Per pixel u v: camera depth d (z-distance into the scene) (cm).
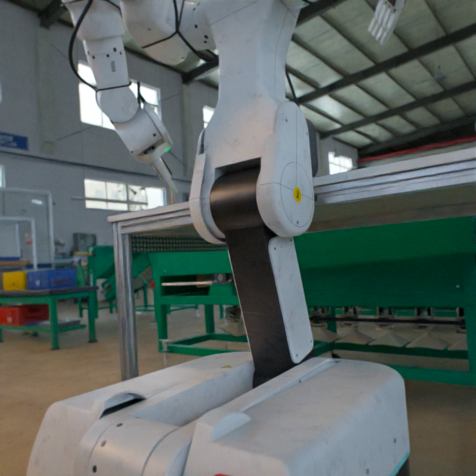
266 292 88.8
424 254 164.9
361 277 180.4
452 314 322.4
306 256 196.1
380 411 71.8
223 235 93.1
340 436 59.6
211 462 55.3
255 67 87.3
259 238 86.1
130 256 135.1
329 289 189.4
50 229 942.9
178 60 107.6
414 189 81.1
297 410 66.9
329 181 90.3
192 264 240.0
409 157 2974.3
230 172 94.3
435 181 78.9
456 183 76.9
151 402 75.3
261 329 92.2
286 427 60.3
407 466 81.7
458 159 75.7
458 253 157.7
